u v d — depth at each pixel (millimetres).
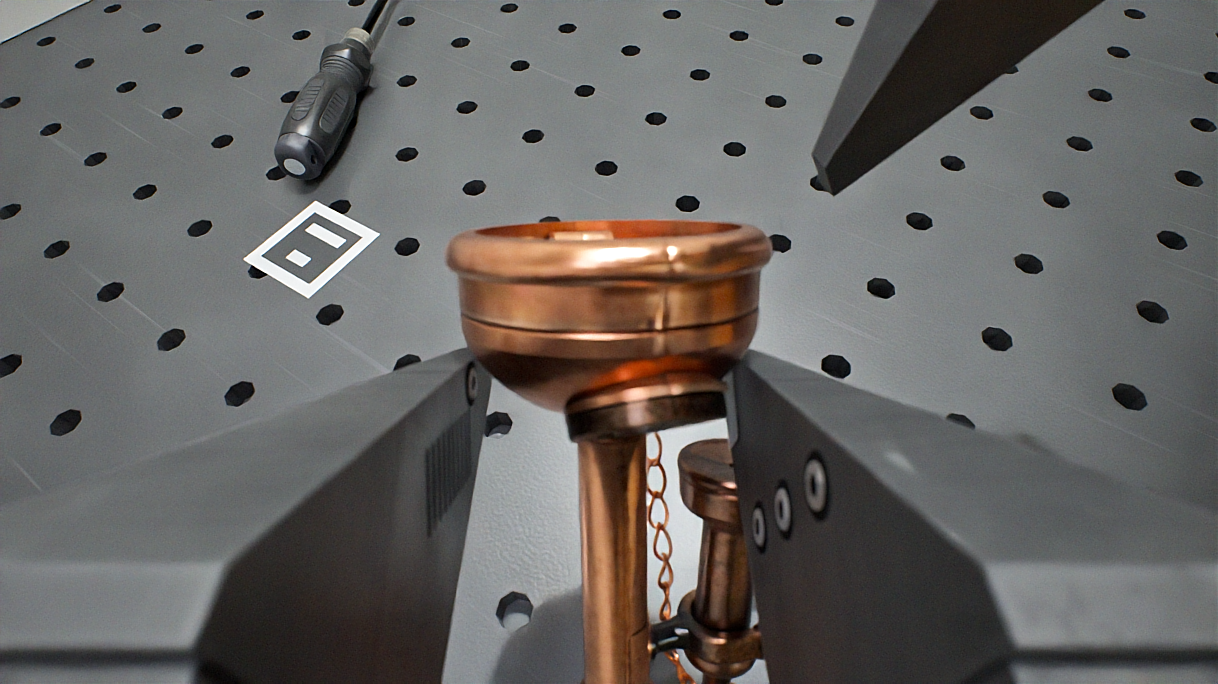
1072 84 367
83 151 369
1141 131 342
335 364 277
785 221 314
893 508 54
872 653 58
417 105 382
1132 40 390
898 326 276
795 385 95
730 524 125
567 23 427
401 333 285
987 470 59
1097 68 375
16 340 291
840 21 421
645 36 414
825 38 404
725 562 132
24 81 414
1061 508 50
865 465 60
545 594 218
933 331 274
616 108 372
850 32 407
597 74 392
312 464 60
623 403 91
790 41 404
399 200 335
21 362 292
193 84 404
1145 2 413
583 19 429
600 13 433
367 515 65
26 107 397
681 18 425
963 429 72
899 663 53
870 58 118
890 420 76
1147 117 348
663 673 203
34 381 278
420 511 84
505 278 91
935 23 111
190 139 372
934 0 107
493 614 215
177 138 373
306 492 53
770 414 94
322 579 55
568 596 218
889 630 55
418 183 342
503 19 434
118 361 282
